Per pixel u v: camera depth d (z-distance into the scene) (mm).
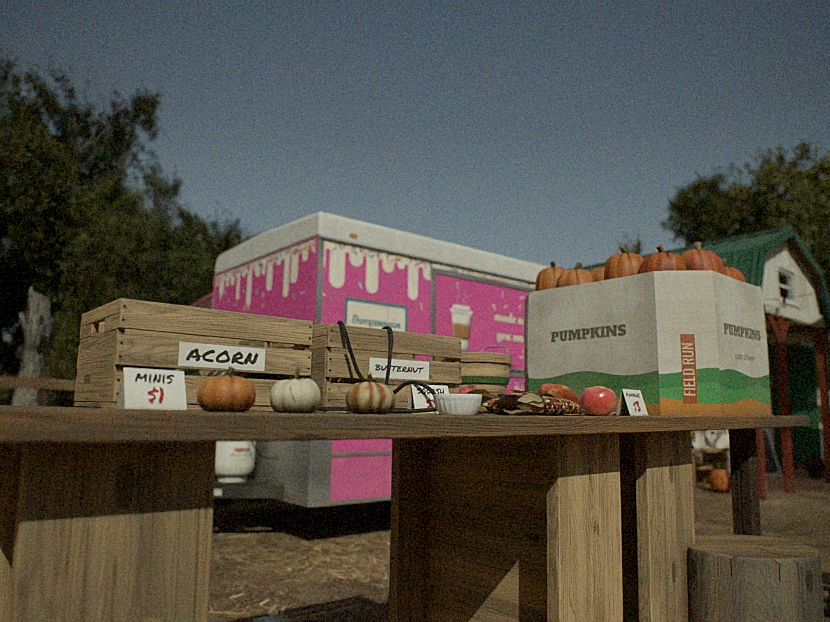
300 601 2950
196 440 841
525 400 1360
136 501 872
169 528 897
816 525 4988
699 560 1755
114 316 1269
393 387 1667
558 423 1336
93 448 845
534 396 1385
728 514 5594
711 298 1957
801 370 10097
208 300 6246
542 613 1587
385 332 1672
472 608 1771
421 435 1092
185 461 924
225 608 2811
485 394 1462
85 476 834
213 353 1361
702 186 35387
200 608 910
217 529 4656
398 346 1694
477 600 1760
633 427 1520
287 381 1093
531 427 1279
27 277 14116
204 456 943
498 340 5413
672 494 1790
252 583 3235
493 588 1721
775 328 7270
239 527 4760
